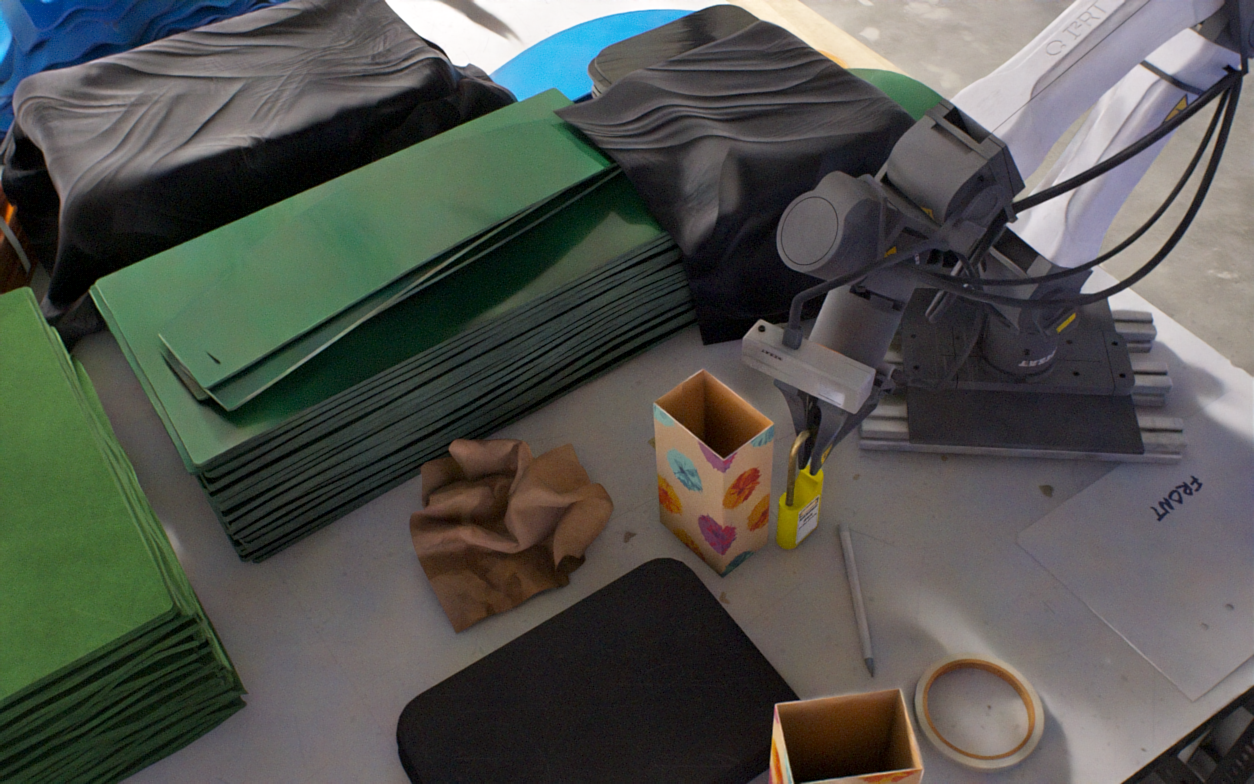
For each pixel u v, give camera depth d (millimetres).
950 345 1068
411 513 1032
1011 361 1020
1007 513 997
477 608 947
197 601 945
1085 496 1002
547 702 861
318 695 917
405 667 929
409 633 950
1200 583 939
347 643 947
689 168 1079
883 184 850
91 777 849
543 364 1066
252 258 1008
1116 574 949
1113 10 782
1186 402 1069
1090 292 1172
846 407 782
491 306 1006
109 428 1015
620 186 1108
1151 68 858
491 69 1508
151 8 1457
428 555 985
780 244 813
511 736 844
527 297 1012
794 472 913
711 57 1187
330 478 1007
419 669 927
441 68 1233
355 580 988
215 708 883
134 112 1232
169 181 1143
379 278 970
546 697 864
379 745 886
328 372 963
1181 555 957
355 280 972
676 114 1110
